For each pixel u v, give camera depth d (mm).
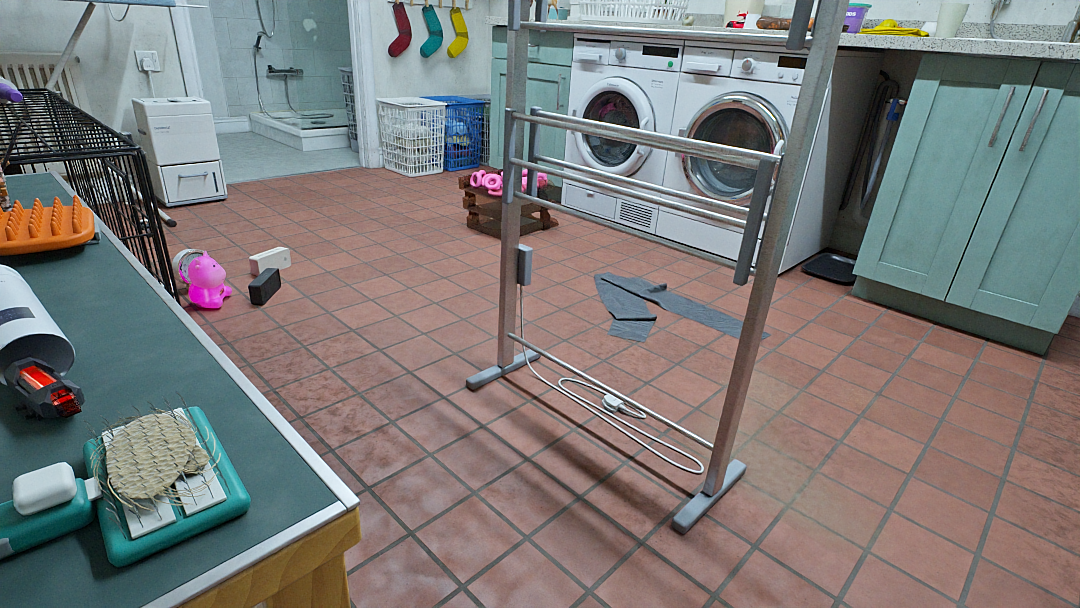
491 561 1005
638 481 1206
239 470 316
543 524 1087
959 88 1743
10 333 362
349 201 2919
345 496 303
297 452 332
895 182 1924
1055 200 1658
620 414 1415
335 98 4840
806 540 1088
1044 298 1731
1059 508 1206
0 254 526
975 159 1754
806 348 1780
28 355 405
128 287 512
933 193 1862
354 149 3982
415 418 1355
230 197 2863
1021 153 1674
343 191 3079
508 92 1235
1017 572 1049
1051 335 1799
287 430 348
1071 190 1628
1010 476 1289
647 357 1674
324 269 2119
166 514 269
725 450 1095
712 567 1020
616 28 1024
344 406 1381
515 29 1146
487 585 961
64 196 738
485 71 3971
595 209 2878
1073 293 1682
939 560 1064
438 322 1795
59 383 339
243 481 309
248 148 3906
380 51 3380
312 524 285
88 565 258
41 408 331
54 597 243
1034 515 1183
